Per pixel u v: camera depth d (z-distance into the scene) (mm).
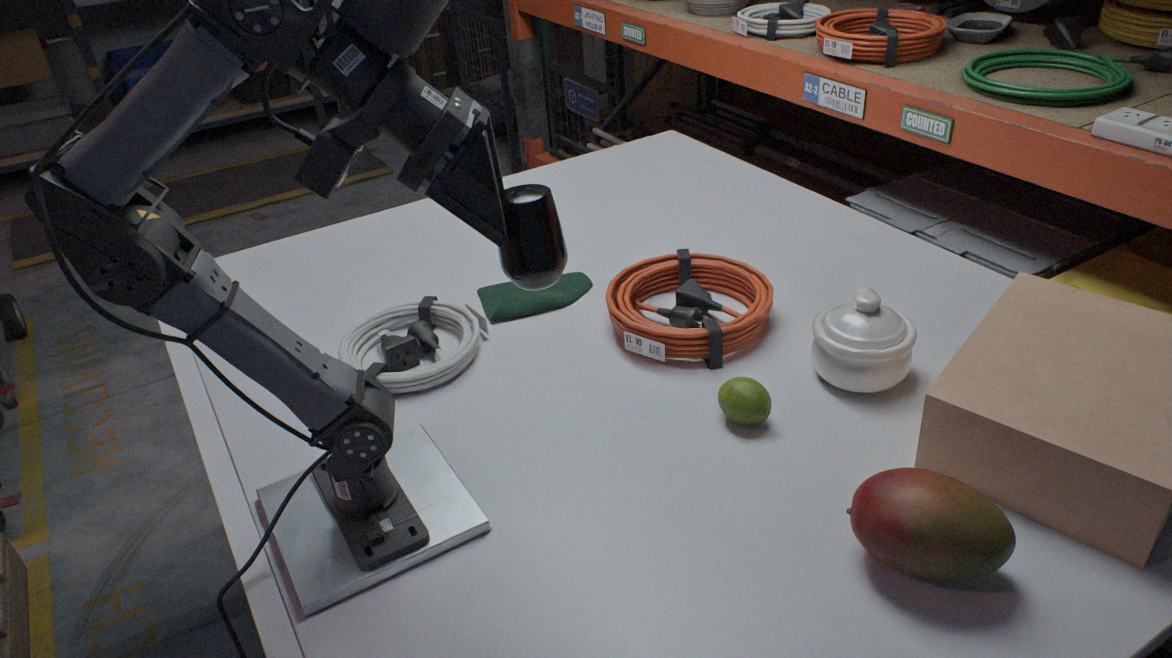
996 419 847
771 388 1081
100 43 4271
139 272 698
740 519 893
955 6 1836
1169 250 1376
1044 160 1227
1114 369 863
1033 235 1453
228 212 3490
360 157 3936
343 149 680
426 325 1198
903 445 975
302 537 889
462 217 716
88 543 1941
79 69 4272
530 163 2775
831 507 899
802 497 914
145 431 2286
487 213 717
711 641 768
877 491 795
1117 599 779
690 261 1274
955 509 758
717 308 1208
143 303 713
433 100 684
